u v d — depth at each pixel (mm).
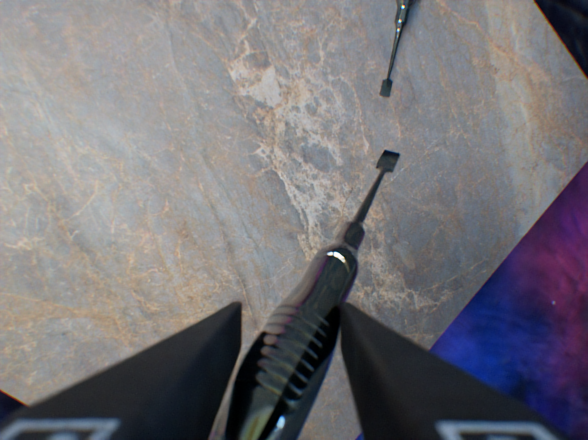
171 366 85
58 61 346
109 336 386
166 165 378
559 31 466
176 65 369
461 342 491
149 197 378
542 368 528
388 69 420
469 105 449
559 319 524
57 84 348
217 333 116
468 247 474
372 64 415
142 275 386
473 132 455
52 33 342
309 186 416
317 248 427
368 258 443
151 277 389
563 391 542
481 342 498
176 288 396
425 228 456
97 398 69
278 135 401
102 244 374
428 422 62
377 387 86
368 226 438
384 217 442
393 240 448
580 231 513
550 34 462
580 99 484
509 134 467
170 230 387
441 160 450
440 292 472
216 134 386
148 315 393
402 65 423
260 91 391
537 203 490
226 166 392
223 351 123
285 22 388
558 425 548
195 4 366
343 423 463
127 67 359
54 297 370
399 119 430
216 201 394
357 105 417
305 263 426
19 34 337
